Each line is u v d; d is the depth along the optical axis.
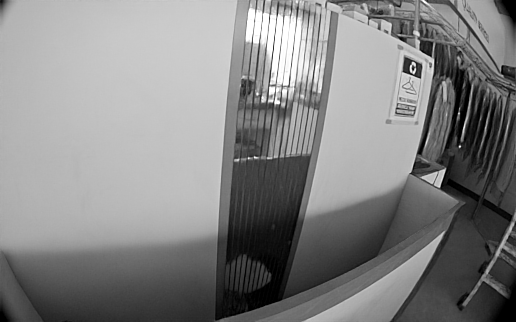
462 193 3.051
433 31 2.197
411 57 0.770
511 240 1.821
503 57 2.110
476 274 1.456
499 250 1.037
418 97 0.868
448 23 2.072
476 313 1.070
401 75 0.772
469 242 1.906
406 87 0.807
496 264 1.509
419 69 0.817
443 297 1.308
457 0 1.086
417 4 0.832
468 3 1.184
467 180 2.987
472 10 1.244
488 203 2.616
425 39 1.890
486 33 1.513
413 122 0.905
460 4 1.122
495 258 1.044
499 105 1.632
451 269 1.578
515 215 1.000
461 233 2.070
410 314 1.226
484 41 1.514
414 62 0.788
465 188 3.017
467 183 2.986
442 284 1.435
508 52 2.029
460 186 3.104
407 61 0.766
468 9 1.202
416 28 0.874
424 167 1.224
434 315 1.172
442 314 1.162
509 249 0.971
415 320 1.170
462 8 1.148
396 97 0.796
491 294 1.188
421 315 1.199
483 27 1.441
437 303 1.267
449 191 3.087
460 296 1.274
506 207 2.308
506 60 2.099
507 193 2.307
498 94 2.354
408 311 1.253
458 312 1.137
